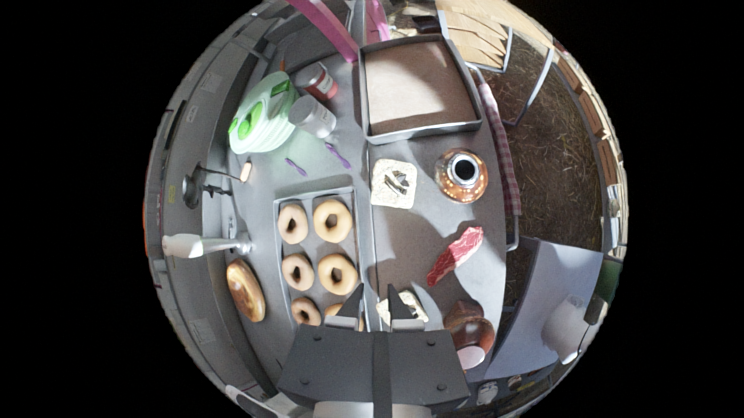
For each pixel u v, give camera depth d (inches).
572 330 7.53
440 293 14.82
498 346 16.01
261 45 23.66
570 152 38.21
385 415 1.99
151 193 15.30
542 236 41.97
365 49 16.16
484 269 13.98
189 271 30.07
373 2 28.97
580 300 11.60
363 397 2.90
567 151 38.69
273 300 19.42
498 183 13.91
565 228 39.29
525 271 43.03
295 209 17.06
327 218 17.36
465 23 29.85
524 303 14.89
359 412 2.05
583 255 12.56
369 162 16.71
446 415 43.23
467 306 13.40
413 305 13.76
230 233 21.43
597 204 33.37
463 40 38.50
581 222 36.80
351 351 4.50
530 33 8.88
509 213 15.54
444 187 12.58
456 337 9.64
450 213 14.88
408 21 53.89
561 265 13.77
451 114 14.42
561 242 39.59
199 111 30.86
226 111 21.86
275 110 14.22
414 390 3.16
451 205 14.88
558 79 35.75
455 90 14.27
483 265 14.02
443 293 14.75
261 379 19.32
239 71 21.22
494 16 10.20
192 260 32.59
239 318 22.25
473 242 13.98
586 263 12.19
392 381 3.50
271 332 19.83
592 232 34.29
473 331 9.44
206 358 18.32
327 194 17.25
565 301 12.58
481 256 14.11
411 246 15.57
